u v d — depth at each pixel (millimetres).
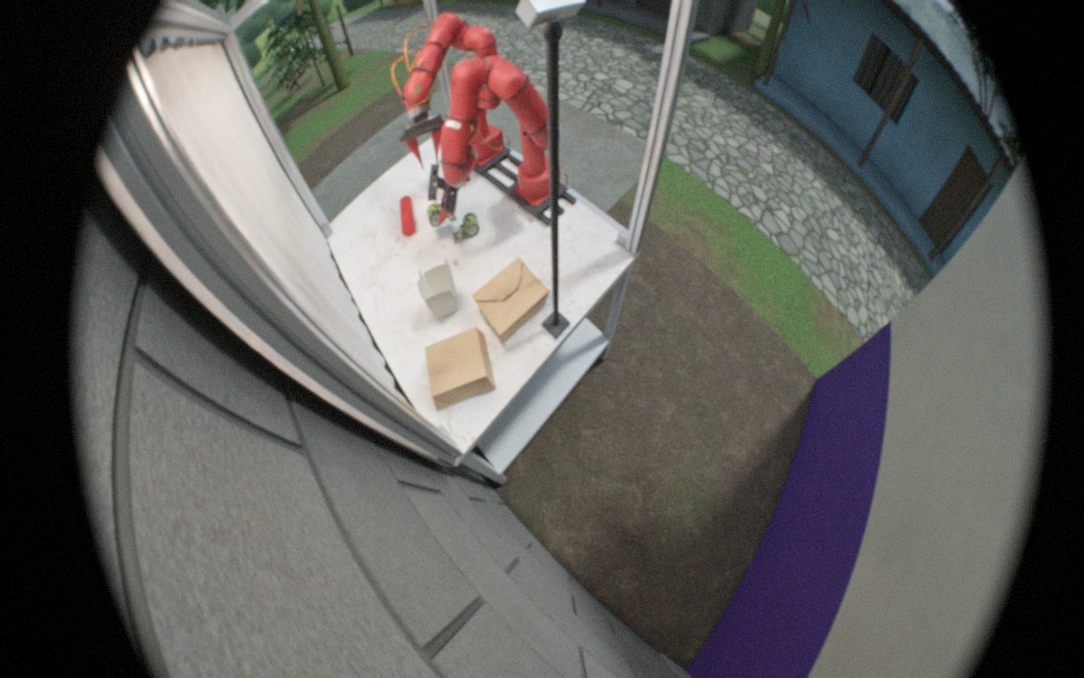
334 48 2935
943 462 356
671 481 1409
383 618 167
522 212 1036
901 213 2496
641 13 4379
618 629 929
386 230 1025
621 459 1455
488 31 689
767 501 1338
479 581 400
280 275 355
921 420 533
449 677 170
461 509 641
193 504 63
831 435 1149
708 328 1726
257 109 501
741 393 1573
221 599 52
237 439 131
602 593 1216
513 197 1030
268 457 160
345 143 2656
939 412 442
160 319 74
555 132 401
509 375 814
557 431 1508
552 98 355
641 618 1161
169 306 88
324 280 636
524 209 1042
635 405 1556
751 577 1141
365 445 389
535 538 1294
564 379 1364
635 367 1633
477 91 633
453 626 247
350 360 323
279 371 259
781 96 3226
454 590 308
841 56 2361
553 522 1345
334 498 223
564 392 1342
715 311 1771
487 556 533
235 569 72
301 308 231
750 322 1747
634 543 1303
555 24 271
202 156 153
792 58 3157
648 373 1621
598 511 1364
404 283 928
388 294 914
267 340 188
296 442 215
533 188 974
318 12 2291
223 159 214
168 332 82
